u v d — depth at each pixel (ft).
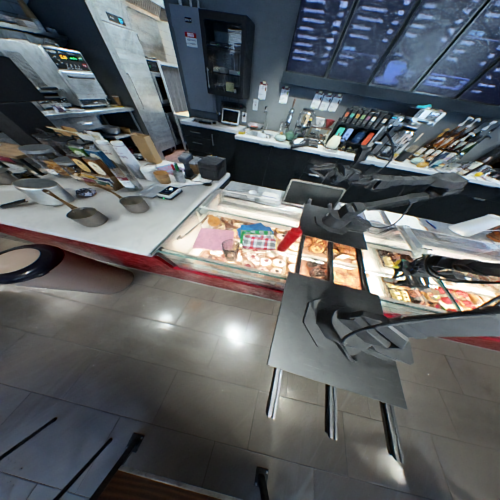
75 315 3.476
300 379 3.160
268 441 2.565
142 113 7.395
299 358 1.214
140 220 2.230
